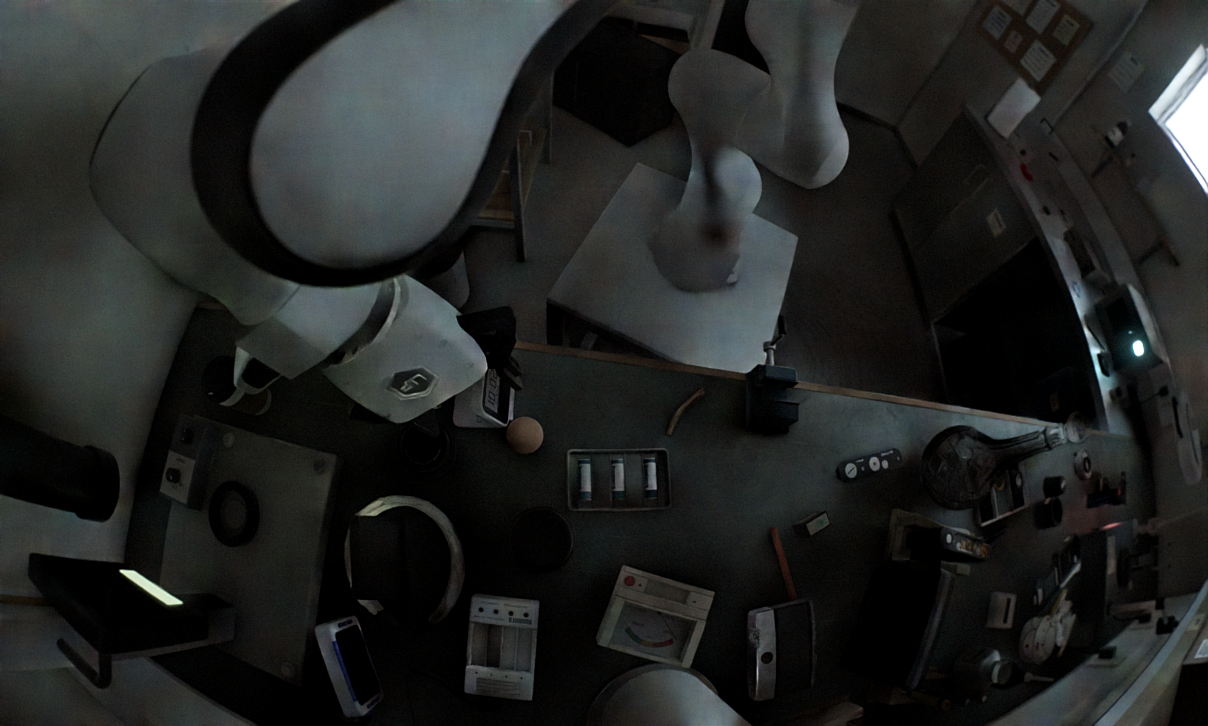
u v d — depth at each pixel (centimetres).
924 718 37.3
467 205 12.3
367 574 41.9
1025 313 124.2
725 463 52.5
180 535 39.5
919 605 35.1
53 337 26.8
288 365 21.4
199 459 41.4
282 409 50.8
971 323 150.1
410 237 11.2
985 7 116.9
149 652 21.5
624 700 36.1
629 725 30.6
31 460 12.7
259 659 35.3
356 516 43.7
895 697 35.5
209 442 43.4
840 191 200.8
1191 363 41.0
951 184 139.7
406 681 39.3
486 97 10.0
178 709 23.3
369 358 26.0
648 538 48.4
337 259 10.4
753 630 40.4
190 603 31.0
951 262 143.9
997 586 45.4
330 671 32.9
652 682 37.3
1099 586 37.3
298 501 43.9
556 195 179.9
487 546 46.8
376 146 8.7
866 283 176.0
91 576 14.0
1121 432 60.0
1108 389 65.4
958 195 135.8
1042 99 101.8
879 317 169.0
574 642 43.1
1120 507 50.7
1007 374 123.5
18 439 11.8
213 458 44.4
